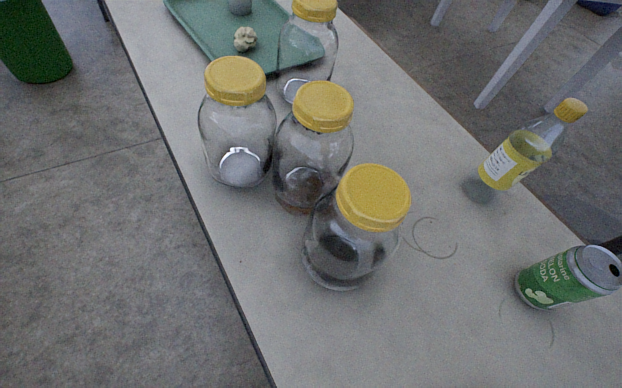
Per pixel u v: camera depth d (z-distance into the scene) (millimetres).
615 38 1559
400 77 744
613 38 1568
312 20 496
